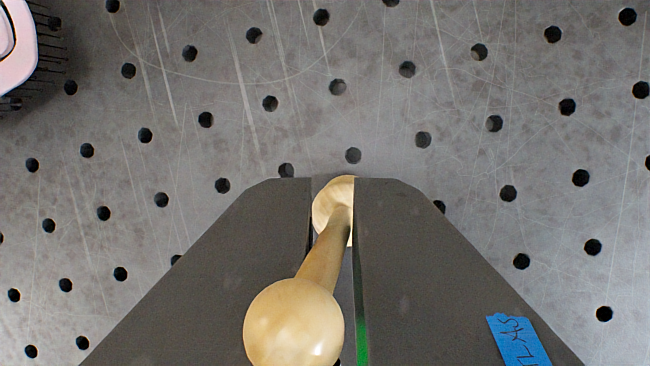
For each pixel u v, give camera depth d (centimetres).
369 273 7.4
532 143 14.6
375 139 15.1
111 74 15.9
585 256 14.7
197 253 7.9
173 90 15.7
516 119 14.6
